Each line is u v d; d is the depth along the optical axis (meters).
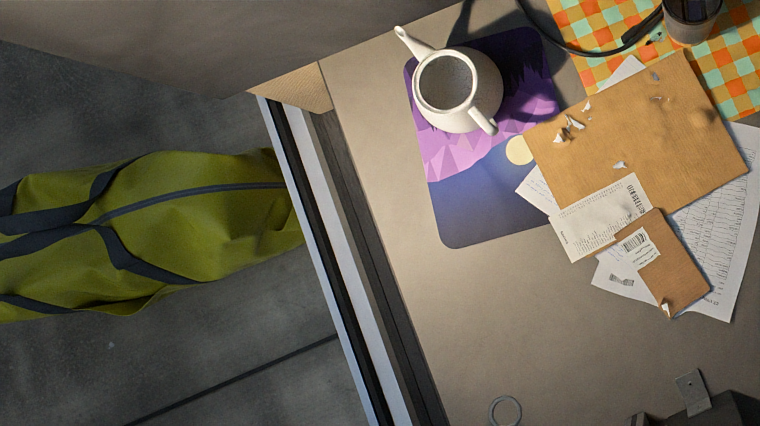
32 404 1.373
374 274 1.015
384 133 0.828
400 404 0.973
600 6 0.850
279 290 1.407
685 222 0.810
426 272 0.803
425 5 0.754
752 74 0.837
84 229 1.161
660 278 0.797
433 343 0.790
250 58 0.701
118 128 1.459
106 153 1.451
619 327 0.793
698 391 0.778
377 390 0.969
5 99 1.469
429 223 0.811
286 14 0.647
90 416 1.370
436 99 0.822
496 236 0.806
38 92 1.471
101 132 1.457
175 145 1.453
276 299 1.404
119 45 0.583
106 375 1.382
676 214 0.811
